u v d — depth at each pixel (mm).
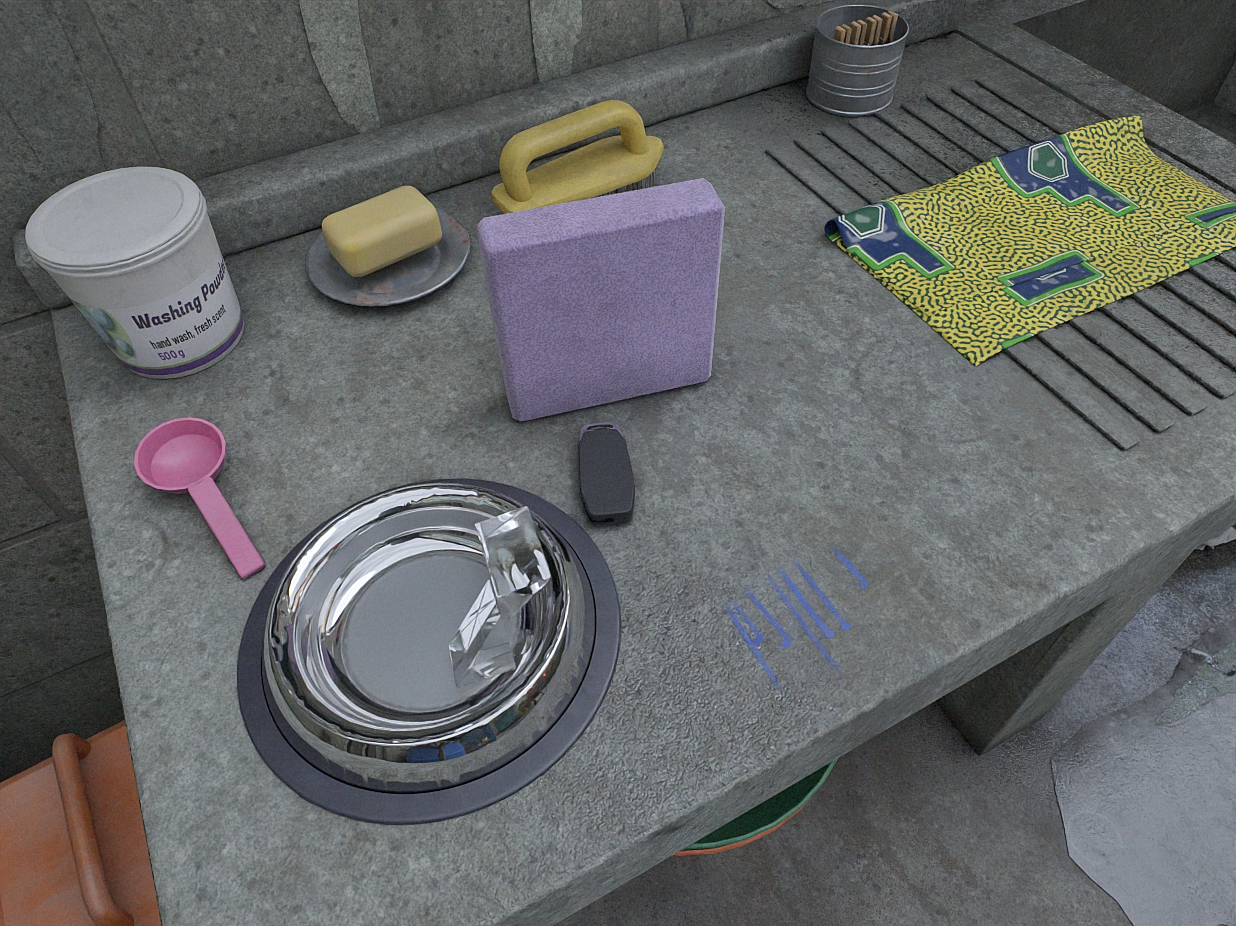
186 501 565
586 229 494
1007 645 528
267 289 698
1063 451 575
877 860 1110
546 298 520
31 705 1052
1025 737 1207
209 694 480
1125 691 1246
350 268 668
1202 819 1132
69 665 1036
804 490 559
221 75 673
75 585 955
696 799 440
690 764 450
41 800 809
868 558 526
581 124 692
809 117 845
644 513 551
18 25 589
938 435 586
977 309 656
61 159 658
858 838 1128
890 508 549
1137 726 1211
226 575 528
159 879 421
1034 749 1196
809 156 802
